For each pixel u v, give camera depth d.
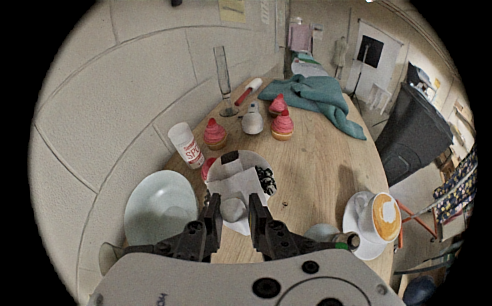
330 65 2.324
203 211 0.086
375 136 1.665
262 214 0.075
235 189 0.111
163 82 0.223
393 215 0.124
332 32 1.578
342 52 1.671
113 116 0.134
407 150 0.577
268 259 0.063
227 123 0.393
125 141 0.176
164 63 0.198
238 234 0.202
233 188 0.109
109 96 0.110
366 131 0.362
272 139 0.339
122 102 0.143
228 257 0.177
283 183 0.260
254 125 0.318
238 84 0.608
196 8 0.162
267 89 0.537
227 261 0.173
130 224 0.148
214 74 0.399
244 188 0.120
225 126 0.384
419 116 0.336
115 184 0.162
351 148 0.311
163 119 0.265
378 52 0.975
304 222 0.208
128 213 0.155
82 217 0.071
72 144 0.057
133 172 0.209
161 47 0.165
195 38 0.238
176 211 0.221
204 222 0.068
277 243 0.053
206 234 0.063
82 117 0.067
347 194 0.231
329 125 0.376
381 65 1.515
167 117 0.276
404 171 0.688
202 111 0.411
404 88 0.449
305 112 0.422
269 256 0.065
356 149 0.308
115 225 0.153
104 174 0.135
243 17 0.376
